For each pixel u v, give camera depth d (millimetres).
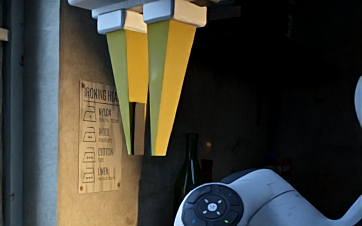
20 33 1031
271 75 1821
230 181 681
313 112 1922
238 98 1726
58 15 985
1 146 1042
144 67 332
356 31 1814
